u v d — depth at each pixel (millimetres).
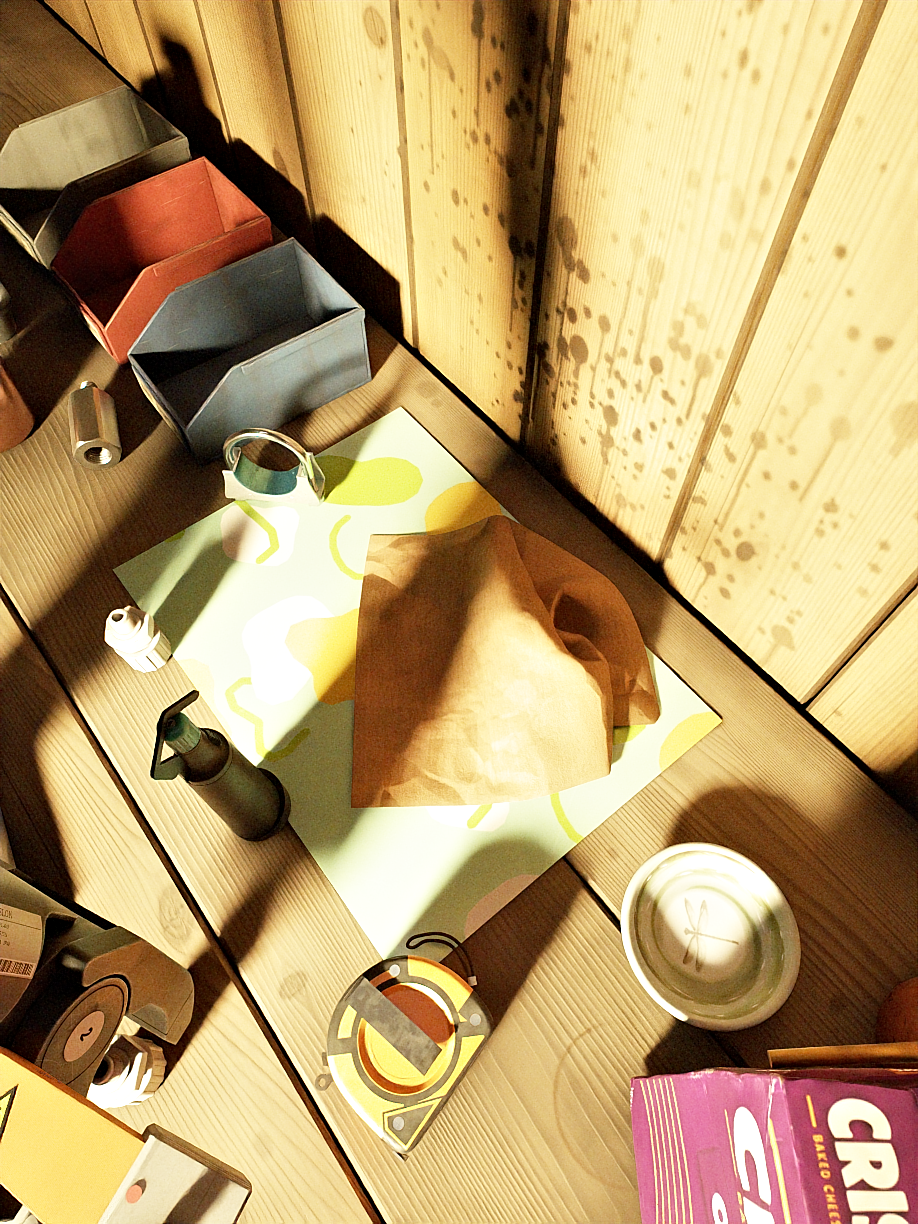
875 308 354
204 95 783
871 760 525
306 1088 449
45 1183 249
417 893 485
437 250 605
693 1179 334
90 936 318
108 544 611
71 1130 256
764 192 365
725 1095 300
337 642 569
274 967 466
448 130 520
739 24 335
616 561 605
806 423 417
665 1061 444
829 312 372
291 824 505
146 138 810
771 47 330
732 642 577
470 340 638
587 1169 420
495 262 555
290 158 711
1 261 768
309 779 520
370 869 492
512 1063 443
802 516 455
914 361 353
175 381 689
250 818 466
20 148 752
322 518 622
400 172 588
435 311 657
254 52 661
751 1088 273
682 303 439
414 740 530
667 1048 447
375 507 628
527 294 546
